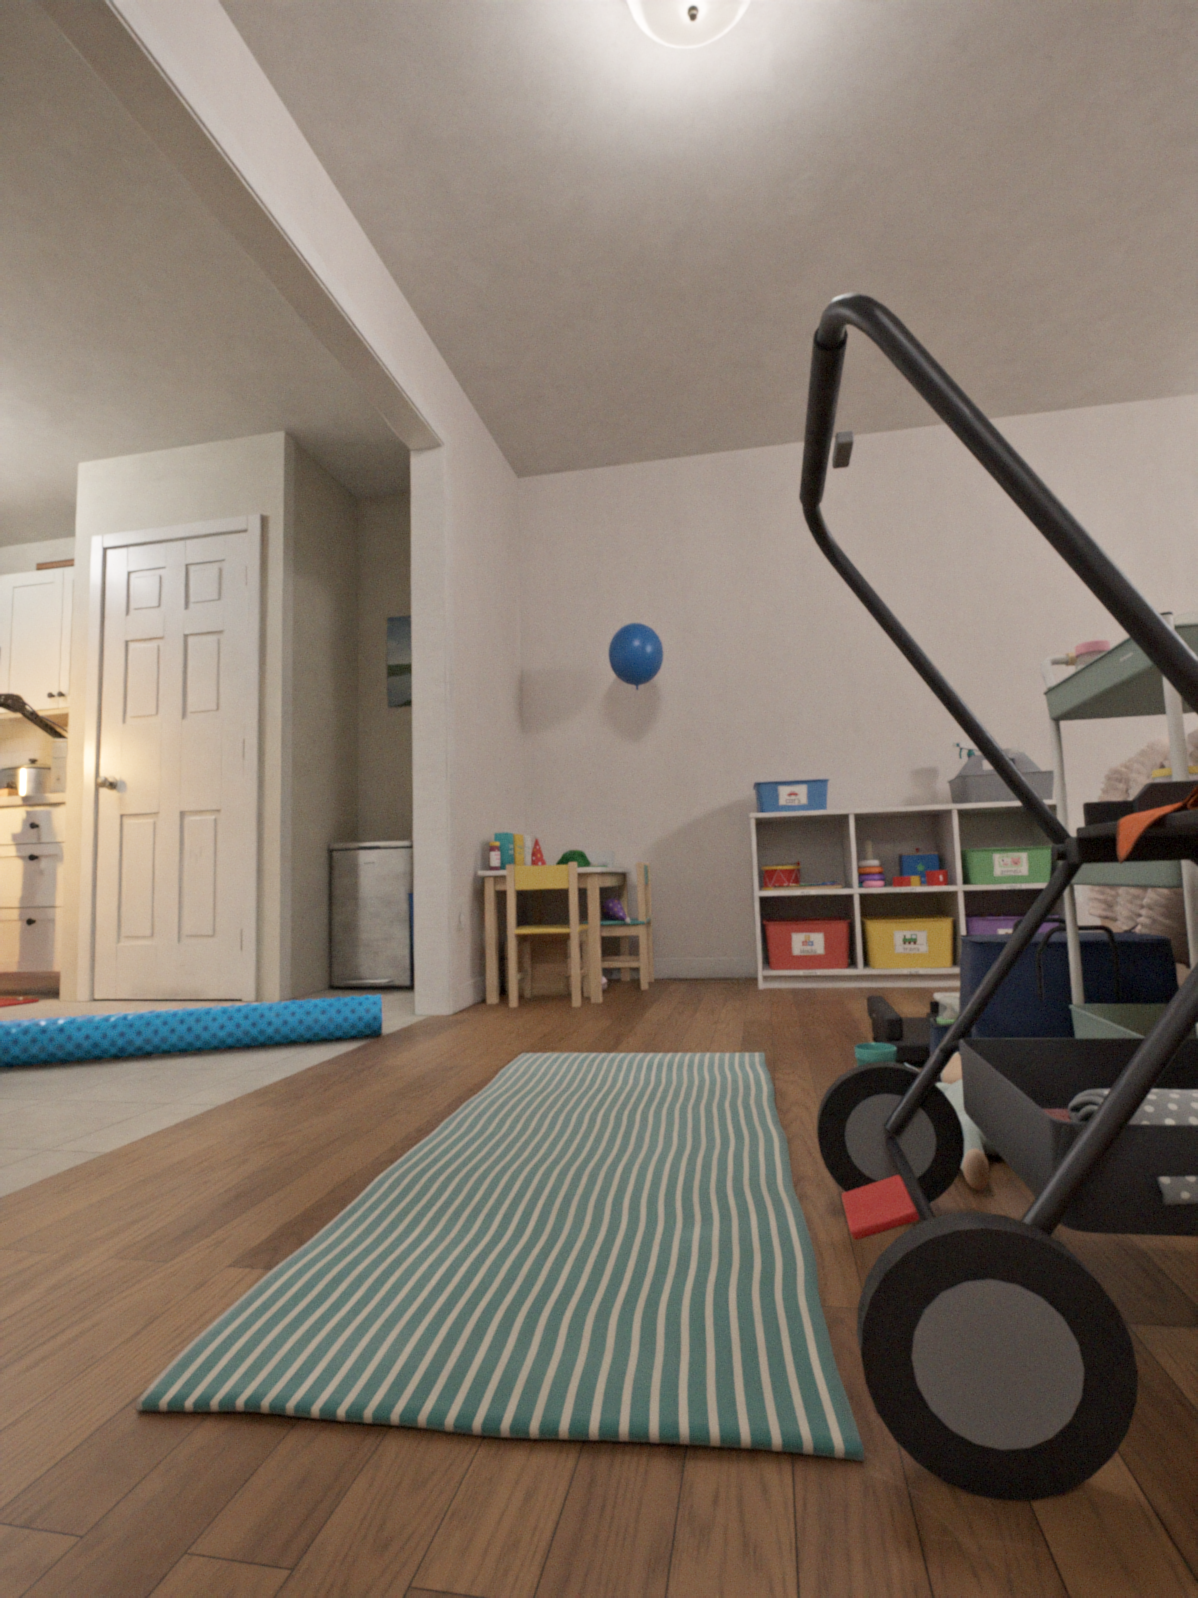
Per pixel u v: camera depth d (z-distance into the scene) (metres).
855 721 3.589
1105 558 0.624
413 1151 1.335
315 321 2.323
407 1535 0.560
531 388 3.273
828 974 3.160
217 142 1.753
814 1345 0.757
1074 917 1.534
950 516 3.590
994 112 2.117
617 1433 0.641
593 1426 0.647
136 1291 0.918
